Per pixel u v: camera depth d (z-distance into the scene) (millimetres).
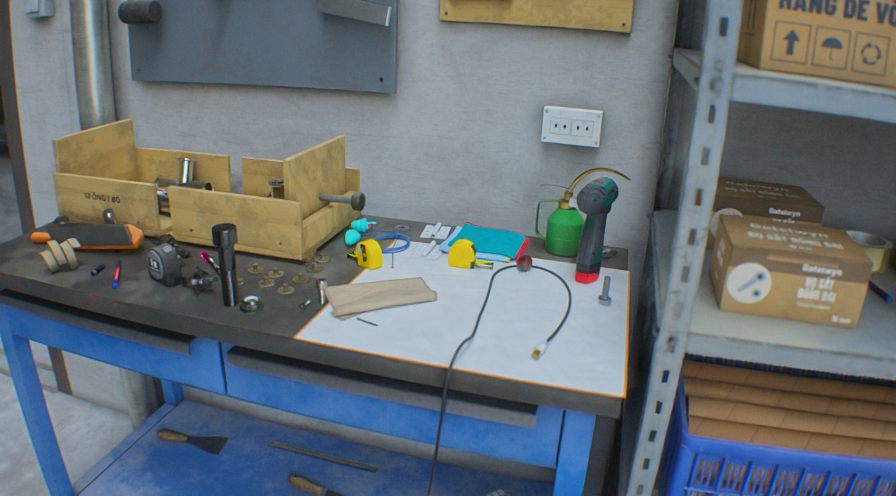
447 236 1376
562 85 1306
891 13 696
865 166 1192
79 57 1469
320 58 1380
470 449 957
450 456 1709
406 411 963
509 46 1306
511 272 1205
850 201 1223
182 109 1564
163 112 1582
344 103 1444
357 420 996
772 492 904
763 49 757
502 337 968
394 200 1494
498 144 1384
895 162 1171
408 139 1434
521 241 1336
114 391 2008
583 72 1285
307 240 1197
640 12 1216
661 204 1303
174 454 1600
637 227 1365
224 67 1449
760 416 1063
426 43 1349
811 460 862
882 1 695
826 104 664
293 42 1383
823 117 1186
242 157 1460
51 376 2188
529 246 1341
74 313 1058
